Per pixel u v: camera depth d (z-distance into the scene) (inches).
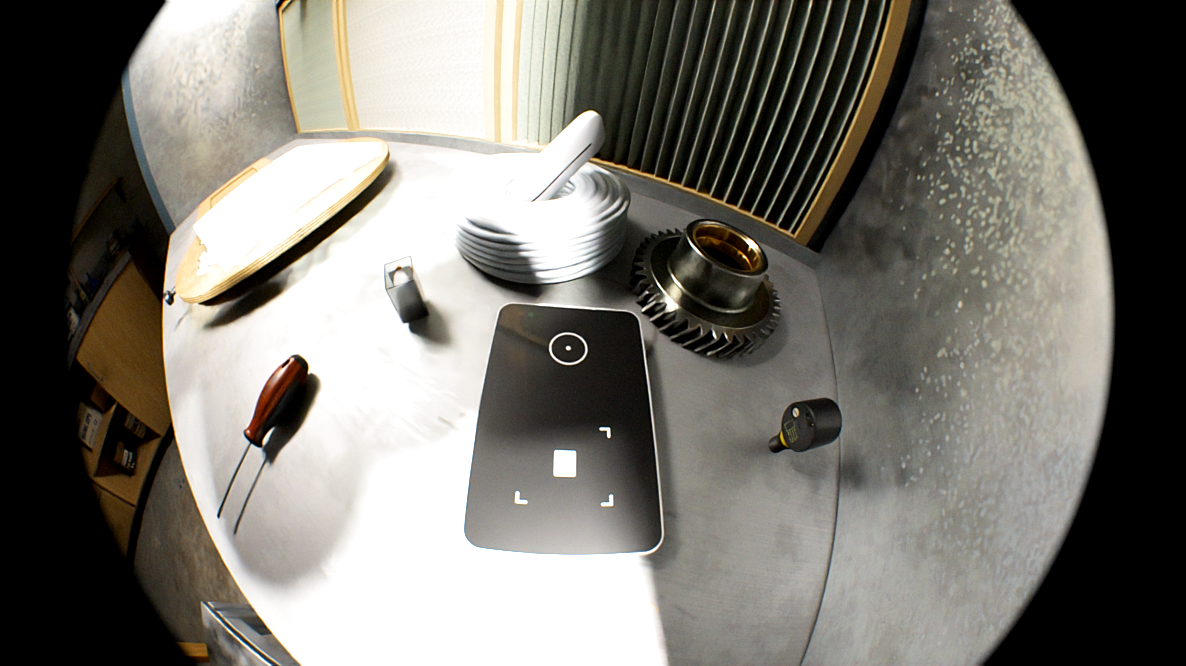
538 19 10.01
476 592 3.99
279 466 4.34
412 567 4.02
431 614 3.43
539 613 3.90
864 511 4.36
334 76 15.29
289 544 3.23
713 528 5.32
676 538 5.17
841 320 9.10
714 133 11.51
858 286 8.45
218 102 8.93
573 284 9.66
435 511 4.94
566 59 11.64
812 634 3.05
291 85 16.94
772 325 8.42
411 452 5.65
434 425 6.18
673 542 5.11
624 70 11.35
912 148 5.37
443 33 11.61
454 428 6.23
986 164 2.05
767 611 3.82
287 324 7.00
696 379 7.88
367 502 4.65
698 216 13.90
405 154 16.19
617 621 3.91
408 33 11.51
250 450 4.20
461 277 9.30
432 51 12.49
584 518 4.73
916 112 4.73
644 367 7.02
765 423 7.15
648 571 4.67
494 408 5.92
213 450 3.52
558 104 13.43
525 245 7.91
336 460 5.02
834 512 5.35
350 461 5.12
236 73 9.02
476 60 12.59
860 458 5.51
